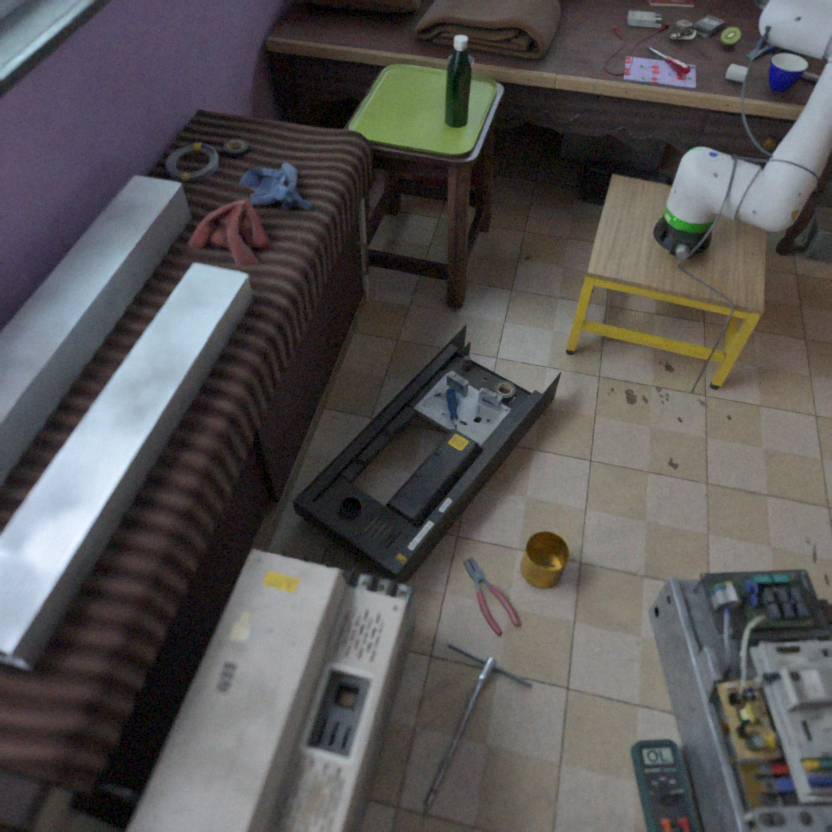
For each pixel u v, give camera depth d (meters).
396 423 1.848
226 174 1.690
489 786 1.413
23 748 0.920
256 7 2.142
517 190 2.610
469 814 1.382
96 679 0.989
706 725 1.333
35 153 1.355
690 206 1.809
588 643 1.591
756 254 1.915
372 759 1.275
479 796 1.402
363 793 1.247
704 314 2.232
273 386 1.439
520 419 1.844
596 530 1.763
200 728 1.085
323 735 1.152
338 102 2.961
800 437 1.947
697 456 1.903
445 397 1.905
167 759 1.058
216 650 1.157
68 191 1.468
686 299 1.833
